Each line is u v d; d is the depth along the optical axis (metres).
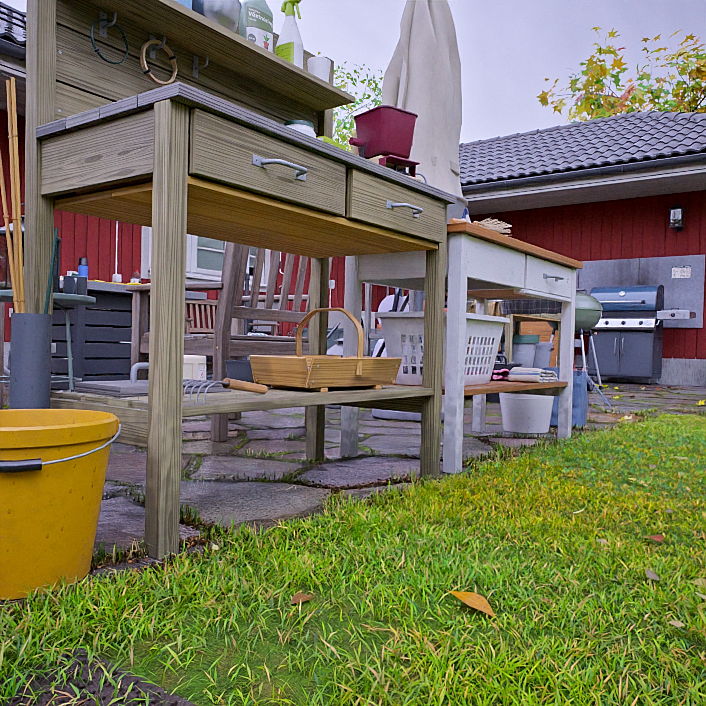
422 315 2.210
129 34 1.684
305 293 9.468
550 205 9.403
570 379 2.909
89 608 0.952
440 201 1.985
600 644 0.902
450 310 2.096
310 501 1.678
